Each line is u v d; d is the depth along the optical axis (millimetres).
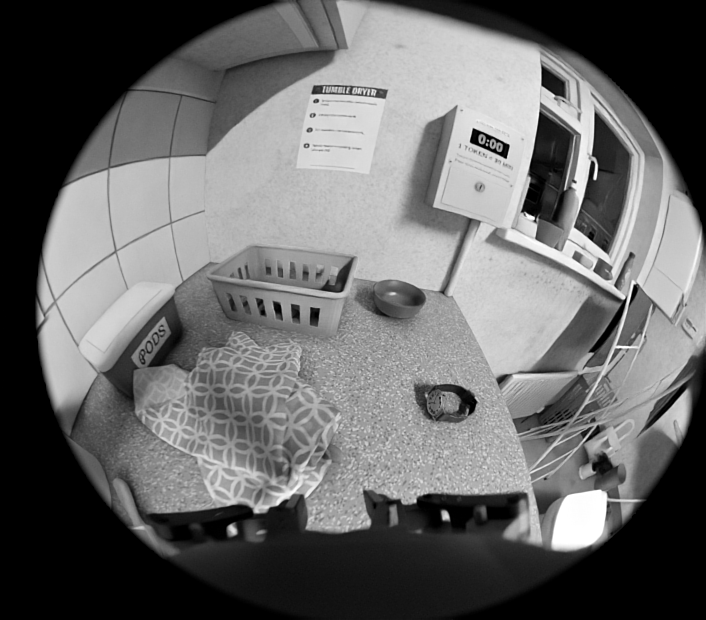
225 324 289
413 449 190
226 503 92
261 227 413
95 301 110
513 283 501
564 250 569
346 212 403
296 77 198
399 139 308
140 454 78
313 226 420
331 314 284
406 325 377
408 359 307
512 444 194
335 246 450
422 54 162
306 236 433
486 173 281
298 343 294
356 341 321
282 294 263
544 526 257
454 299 498
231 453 129
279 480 113
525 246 392
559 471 706
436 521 57
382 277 498
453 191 307
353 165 342
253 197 368
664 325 423
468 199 313
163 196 216
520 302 540
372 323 365
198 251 389
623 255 528
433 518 59
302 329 308
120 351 105
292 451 138
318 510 118
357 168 346
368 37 129
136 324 135
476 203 317
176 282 330
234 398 161
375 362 292
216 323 286
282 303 274
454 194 310
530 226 534
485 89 205
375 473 162
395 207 397
